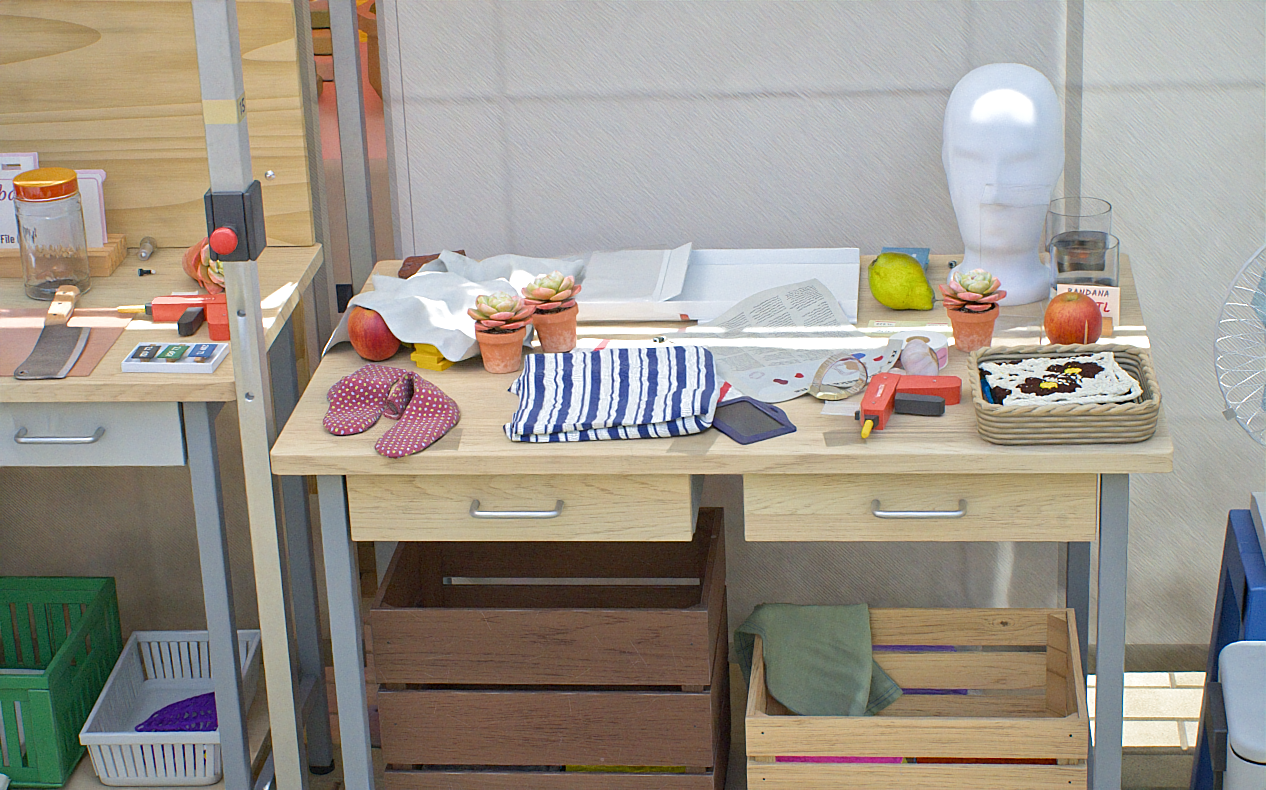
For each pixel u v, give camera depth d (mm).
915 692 3570
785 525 3044
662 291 3412
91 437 3219
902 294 3364
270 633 3215
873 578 3847
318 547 3921
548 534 3077
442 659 3218
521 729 3242
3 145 3629
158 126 3598
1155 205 3608
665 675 3196
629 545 3461
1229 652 3224
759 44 3577
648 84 3613
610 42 3598
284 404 3685
